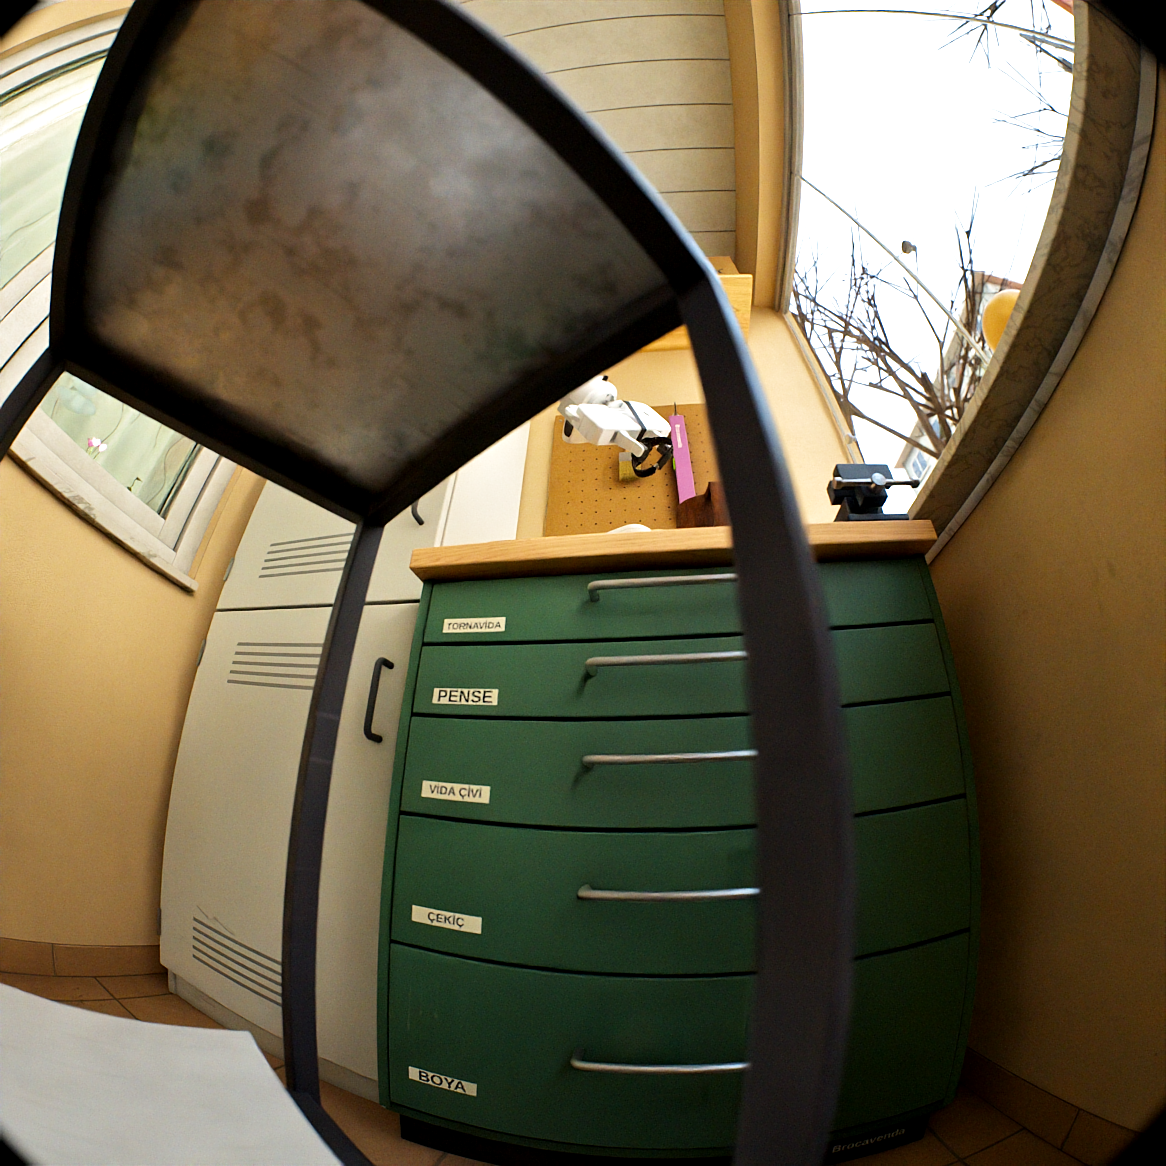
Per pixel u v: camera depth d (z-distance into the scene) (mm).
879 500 562
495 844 488
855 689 490
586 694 554
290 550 883
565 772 514
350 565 465
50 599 508
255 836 608
